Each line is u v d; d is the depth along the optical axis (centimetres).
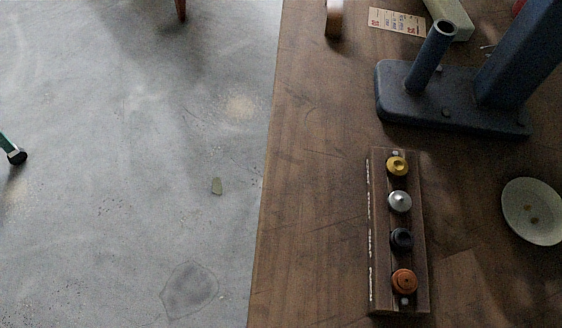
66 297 118.3
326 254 42.8
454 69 55.4
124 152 146.4
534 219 44.9
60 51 171.8
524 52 42.4
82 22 182.0
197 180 141.8
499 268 42.5
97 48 173.4
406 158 46.1
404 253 40.1
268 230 44.0
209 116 156.4
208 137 151.4
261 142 151.2
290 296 40.3
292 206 45.6
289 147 49.6
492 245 43.9
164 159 145.6
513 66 44.5
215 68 169.5
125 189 138.6
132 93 160.8
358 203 46.1
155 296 120.3
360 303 40.2
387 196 43.4
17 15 183.9
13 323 113.0
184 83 164.6
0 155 143.1
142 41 176.4
